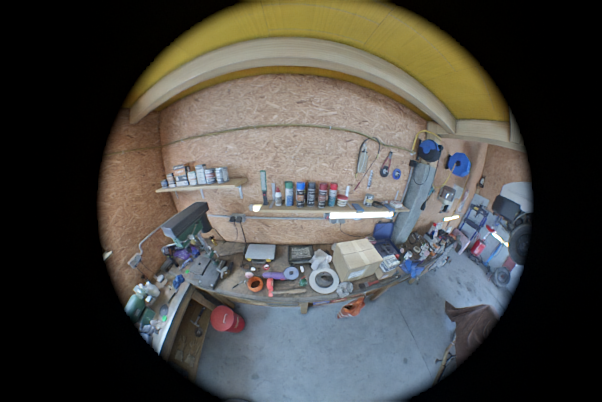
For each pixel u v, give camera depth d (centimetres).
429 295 107.6
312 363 51.4
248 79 47.7
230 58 18.8
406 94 38.4
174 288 38.9
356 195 107.4
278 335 79.9
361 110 71.1
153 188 48.0
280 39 18.3
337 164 91.4
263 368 37.3
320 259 103.6
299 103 65.2
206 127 58.3
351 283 81.9
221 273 71.0
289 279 78.7
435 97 34.2
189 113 46.2
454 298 77.7
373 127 78.6
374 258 82.5
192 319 47.9
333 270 96.9
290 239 122.4
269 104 62.2
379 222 126.3
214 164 74.9
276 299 67.3
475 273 93.0
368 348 63.0
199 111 49.1
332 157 88.3
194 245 91.8
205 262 61.4
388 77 32.1
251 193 92.9
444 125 47.2
